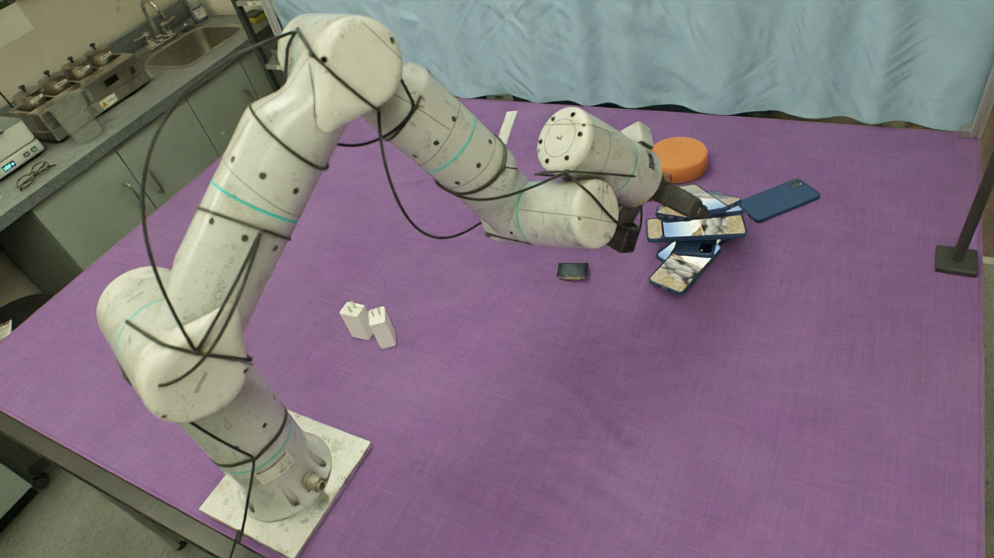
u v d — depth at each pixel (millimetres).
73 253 2162
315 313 1326
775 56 1418
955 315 1007
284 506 973
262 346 1288
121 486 1110
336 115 686
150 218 1748
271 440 906
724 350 1052
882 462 866
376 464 1033
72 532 2131
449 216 1471
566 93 1724
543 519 909
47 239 2143
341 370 1196
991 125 2645
